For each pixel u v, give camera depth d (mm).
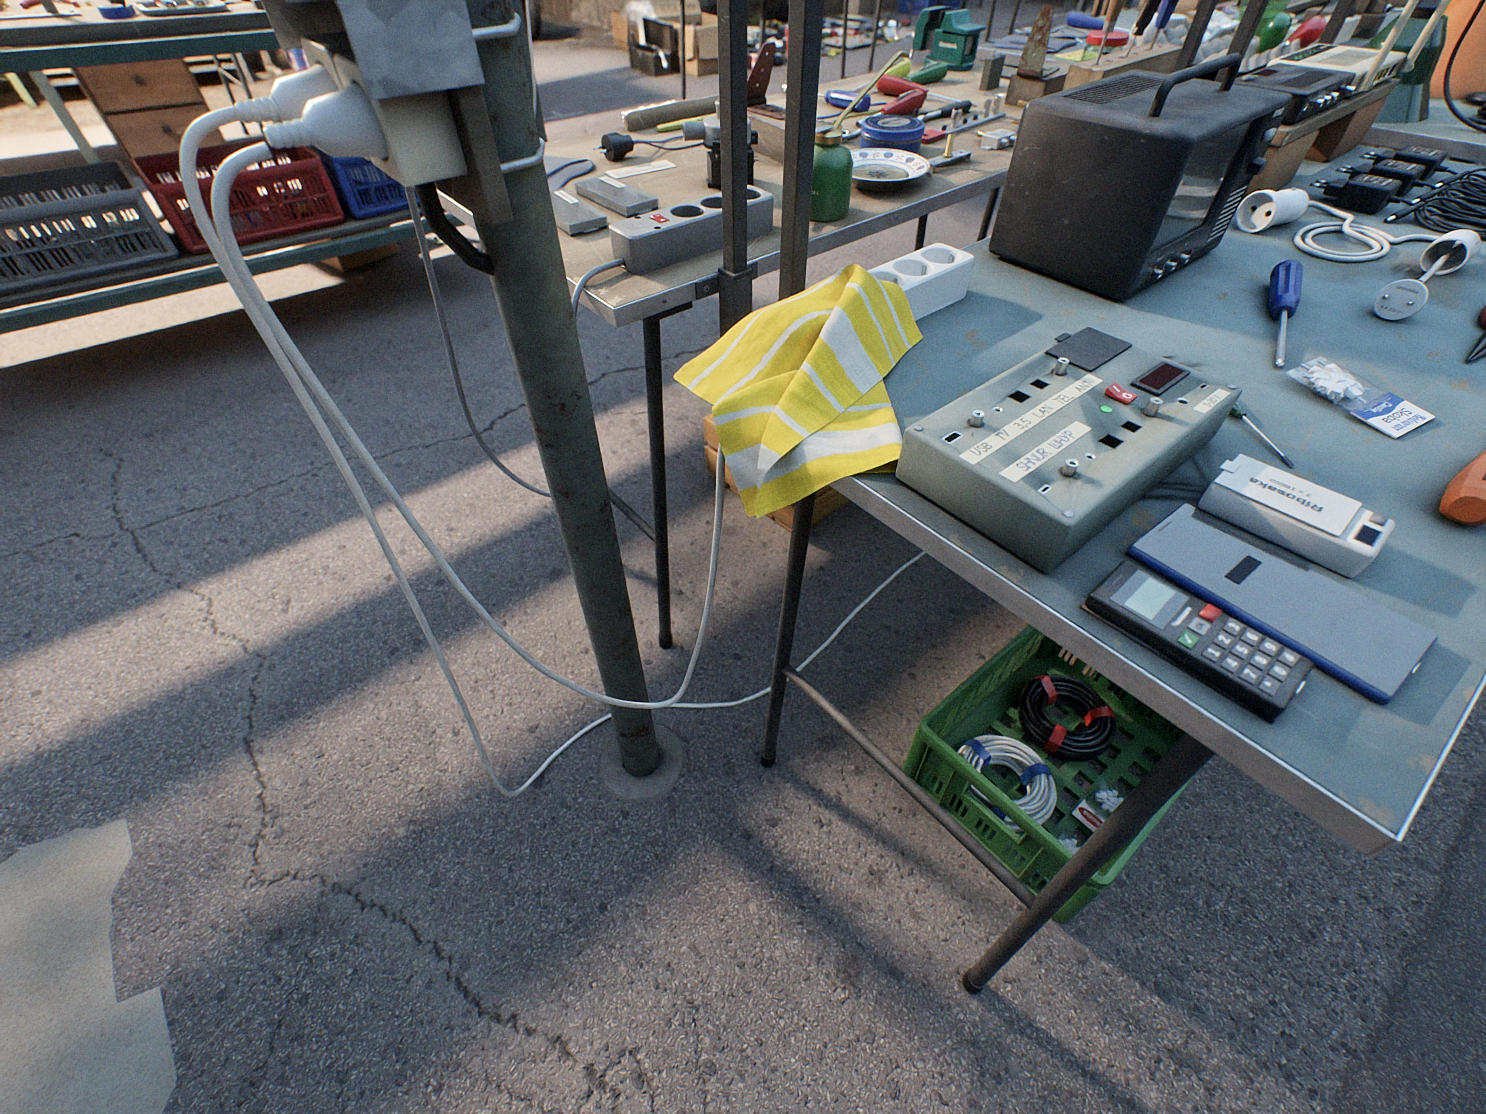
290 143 383
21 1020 898
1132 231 659
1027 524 426
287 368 500
